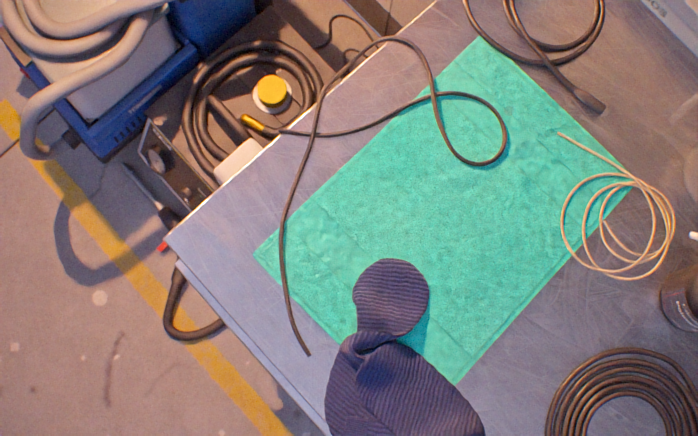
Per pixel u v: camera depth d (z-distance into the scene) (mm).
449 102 1018
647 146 1016
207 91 1696
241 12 1753
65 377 1836
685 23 577
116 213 1907
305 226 988
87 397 1828
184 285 1865
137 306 1868
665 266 988
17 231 1896
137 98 1699
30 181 1918
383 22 1912
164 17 1587
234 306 973
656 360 966
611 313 976
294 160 1007
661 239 994
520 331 972
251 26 1745
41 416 1819
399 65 1031
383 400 945
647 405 956
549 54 1036
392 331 951
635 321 975
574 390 952
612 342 970
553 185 1001
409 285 971
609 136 1017
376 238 986
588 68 1034
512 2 1040
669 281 965
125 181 1921
